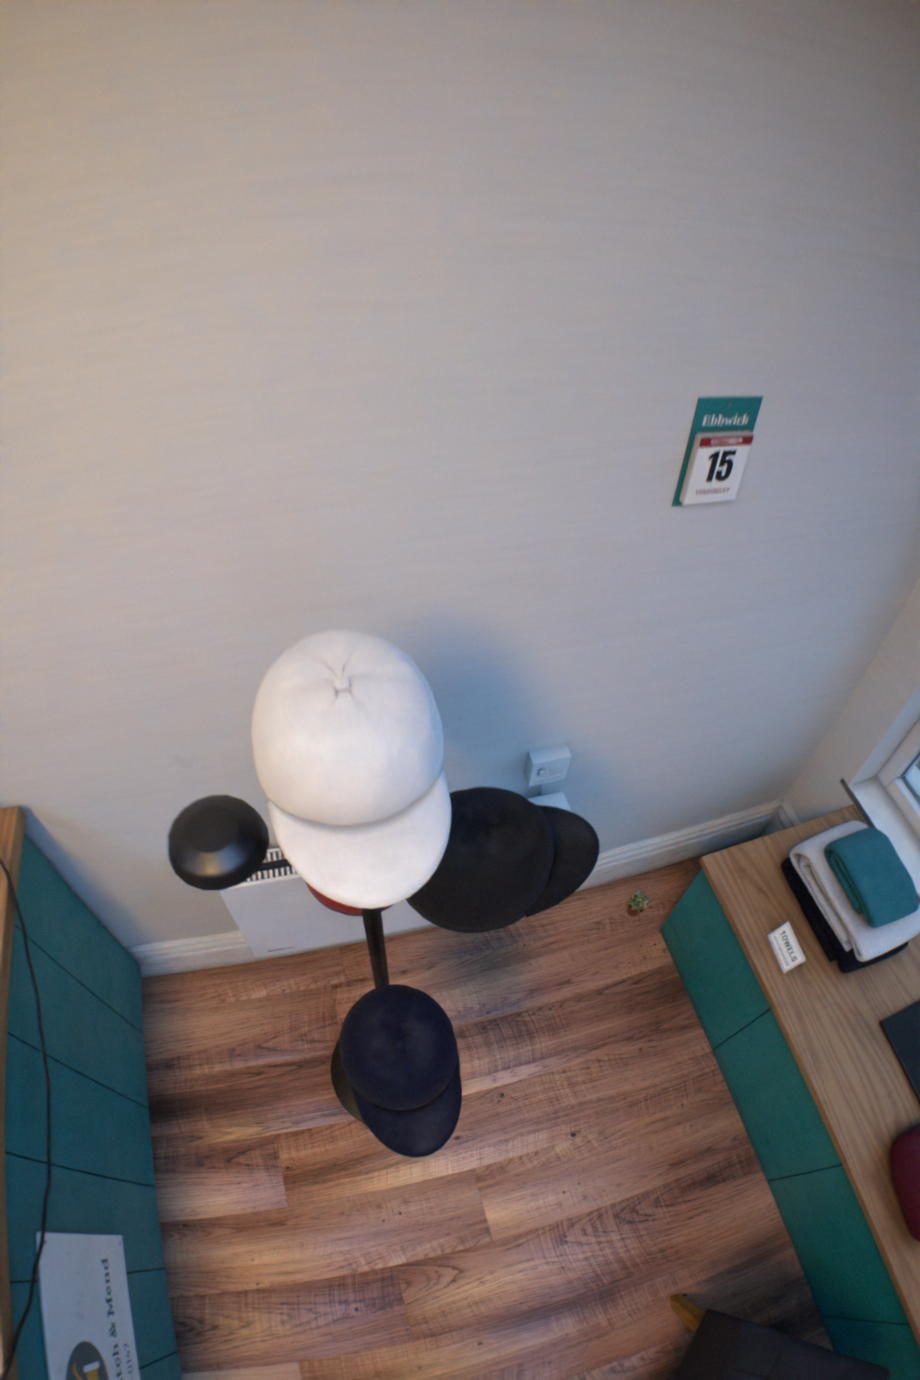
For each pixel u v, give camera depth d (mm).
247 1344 1117
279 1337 1135
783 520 1133
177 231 620
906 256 802
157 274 646
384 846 553
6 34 433
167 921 1605
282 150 589
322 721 539
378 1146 1489
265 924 1494
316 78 545
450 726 1305
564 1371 1079
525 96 596
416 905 806
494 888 757
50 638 937
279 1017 1728
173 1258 1251
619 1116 1531
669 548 1115
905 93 624
